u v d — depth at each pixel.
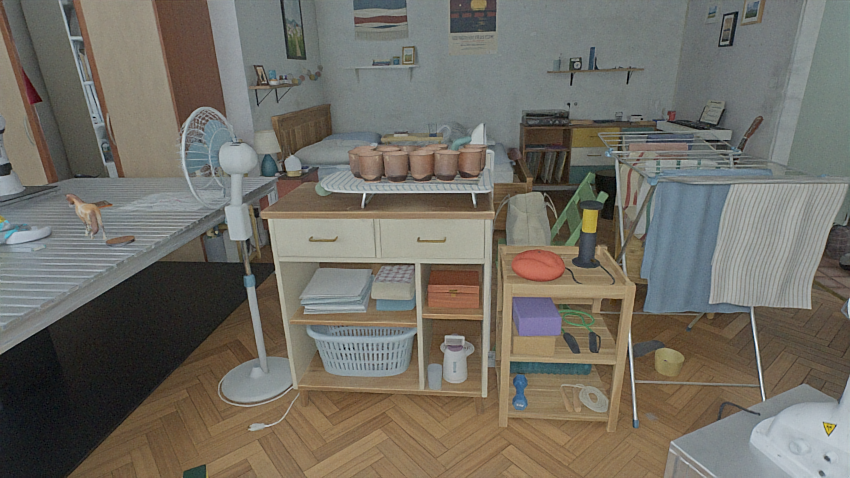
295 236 1.650
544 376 1.977
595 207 1.692
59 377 1.779
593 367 2.026
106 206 2.107
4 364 1.608
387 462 1.642
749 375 2.039
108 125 2.922
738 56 3.638
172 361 1.857
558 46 4.709
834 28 2.962
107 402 1.632
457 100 4.986
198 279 2.605
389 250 1.632
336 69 4.999
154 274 2.689
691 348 2.244
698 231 1.683
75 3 2.713
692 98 4.395
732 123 3.715
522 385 1.869
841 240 3.149
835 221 3.369
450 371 1.849
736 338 2.314
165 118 2.899
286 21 4.044
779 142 3.178
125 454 1.712
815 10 2.897
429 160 1.509
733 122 3.701
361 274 1.985
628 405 1.882
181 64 2.914
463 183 1.516
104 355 1.912
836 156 3.219
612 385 1.688
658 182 1.684
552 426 1.784
